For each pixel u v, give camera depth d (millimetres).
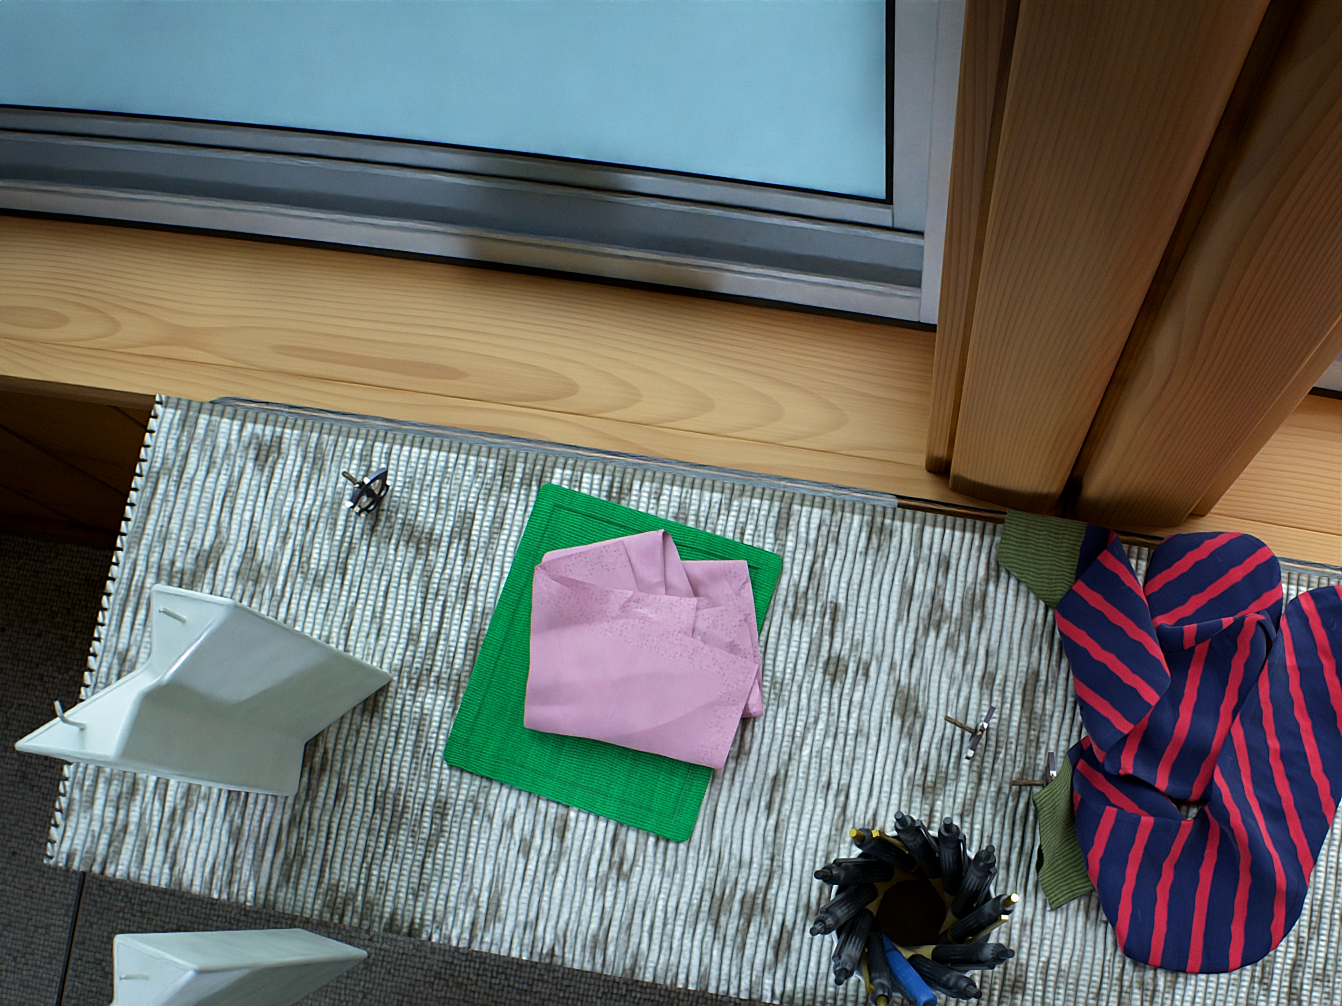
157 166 840
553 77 722
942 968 645
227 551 778
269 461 788
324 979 729
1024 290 546
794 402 845
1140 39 372
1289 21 374
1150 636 755
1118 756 756
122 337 851
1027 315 568
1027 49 392
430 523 784
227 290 857
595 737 748
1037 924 750
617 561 763
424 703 767
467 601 777
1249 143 420
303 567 779
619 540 765
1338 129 395
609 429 842
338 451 790
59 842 742
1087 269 514
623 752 760
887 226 829
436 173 831
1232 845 747
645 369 848
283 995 702
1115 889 740
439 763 762
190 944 592
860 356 851
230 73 755
